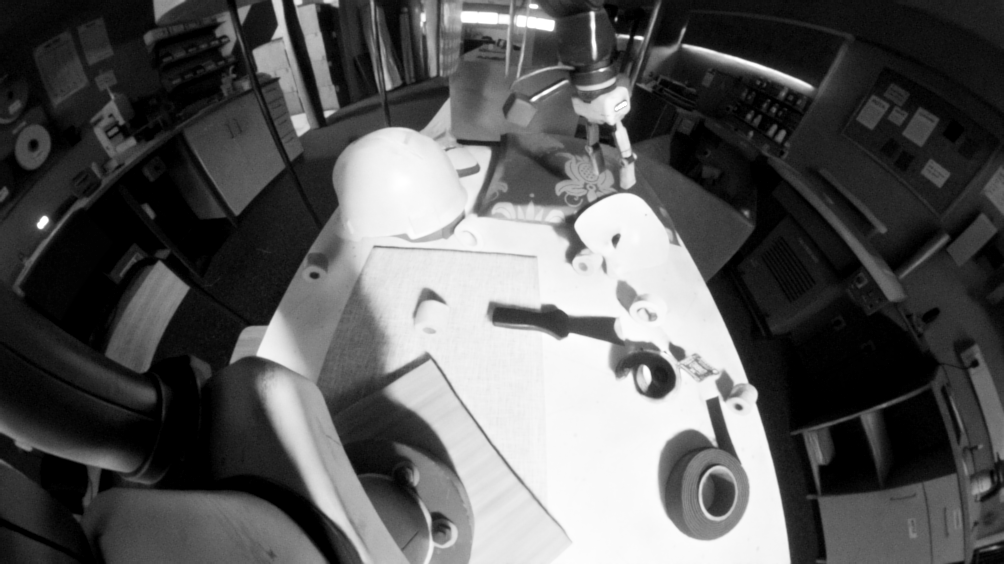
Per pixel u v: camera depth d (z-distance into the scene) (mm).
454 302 363
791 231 1113
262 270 1187
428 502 167
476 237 406
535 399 293
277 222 1448
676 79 2526
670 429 282
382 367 290
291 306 316
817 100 951
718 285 1595
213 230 1319
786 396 1089
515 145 548
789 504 695
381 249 406
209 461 58
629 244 436
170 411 53
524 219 425
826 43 696
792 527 614
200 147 872
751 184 1741
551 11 141
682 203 985
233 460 63
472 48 7539
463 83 1896
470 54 2246
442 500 170
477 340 332
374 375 281
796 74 1026
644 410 296
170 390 59
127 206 606
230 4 197
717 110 1990
